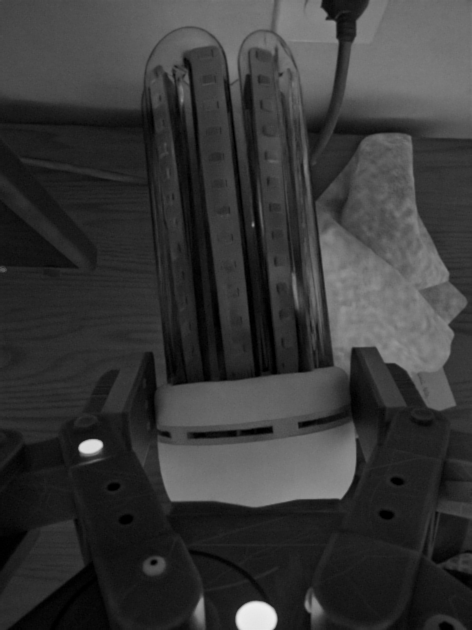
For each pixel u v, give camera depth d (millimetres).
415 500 92
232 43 387
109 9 355
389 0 336
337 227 402
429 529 103
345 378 163
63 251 346
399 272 428
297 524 96
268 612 80
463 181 476
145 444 152
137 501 94
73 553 422
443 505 123
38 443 128
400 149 445
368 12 345
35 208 279
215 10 354
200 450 147
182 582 75
